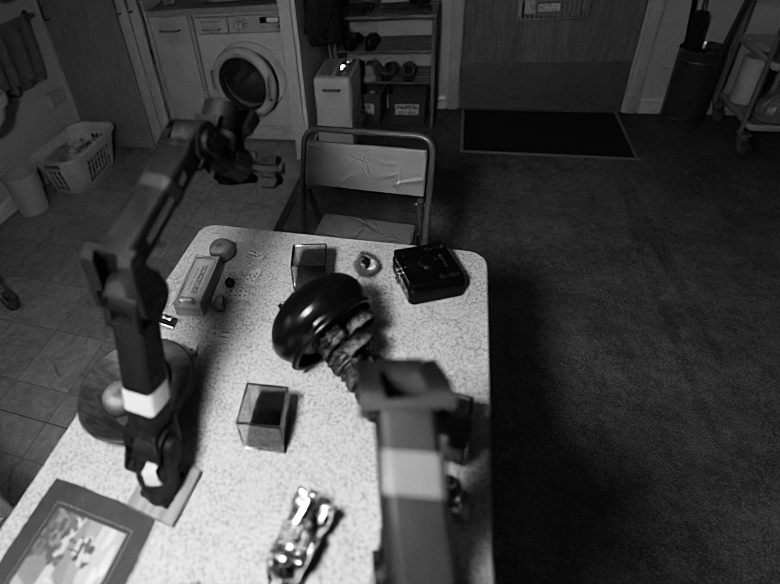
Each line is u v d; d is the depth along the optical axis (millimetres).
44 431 1793
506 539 1340
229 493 827
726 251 2049
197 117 853
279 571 687
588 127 2954
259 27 2913
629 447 1487
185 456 889
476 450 830
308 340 875
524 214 2405
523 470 1474
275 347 927
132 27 3029
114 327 703
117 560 764
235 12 2854
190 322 1148
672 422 1528
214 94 3269
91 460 906
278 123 3238
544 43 2984
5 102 2432
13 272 2565
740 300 1849
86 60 3222
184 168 753
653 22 2739
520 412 1618
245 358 1046
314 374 992
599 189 2481
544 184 2573
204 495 830
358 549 737
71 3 3021
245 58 2923
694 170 2503
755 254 2016
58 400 1893
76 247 2668
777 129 2430
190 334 1119
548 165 2704
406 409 450
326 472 834
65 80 3363
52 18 3124
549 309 1933
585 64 2975
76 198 3076
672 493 1375
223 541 770
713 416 1527
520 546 1323
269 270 1255
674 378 1640
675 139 2743
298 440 886
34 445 1753
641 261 2066
